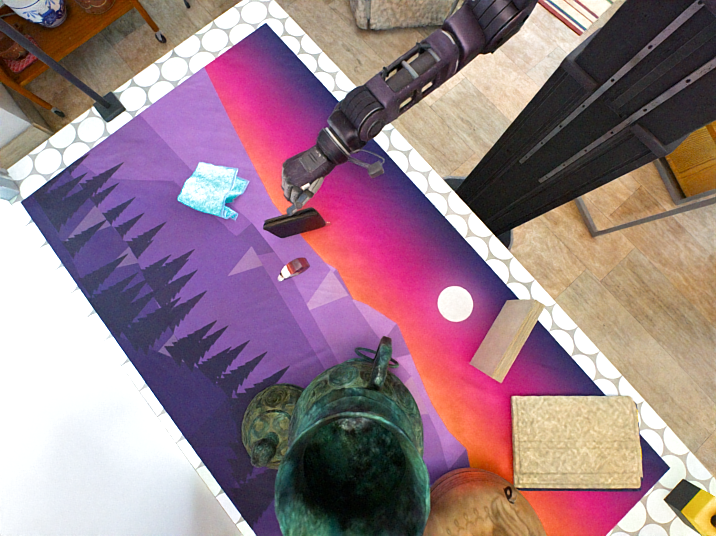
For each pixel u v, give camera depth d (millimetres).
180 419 556
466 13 374
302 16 1533
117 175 621
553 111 545
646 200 1399
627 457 532
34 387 416
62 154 629
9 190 598
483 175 852
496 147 730
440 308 584
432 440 551
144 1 1547
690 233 1377
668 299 1336
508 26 365
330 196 615
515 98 1470
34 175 622
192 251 599
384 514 299
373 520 298
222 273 593
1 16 1238
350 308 584
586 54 442
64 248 600
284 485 277
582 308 1331
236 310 584
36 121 1373
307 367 569
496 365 469
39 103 1330
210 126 636
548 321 581
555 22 1529
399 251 599
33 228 607
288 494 280
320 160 421
